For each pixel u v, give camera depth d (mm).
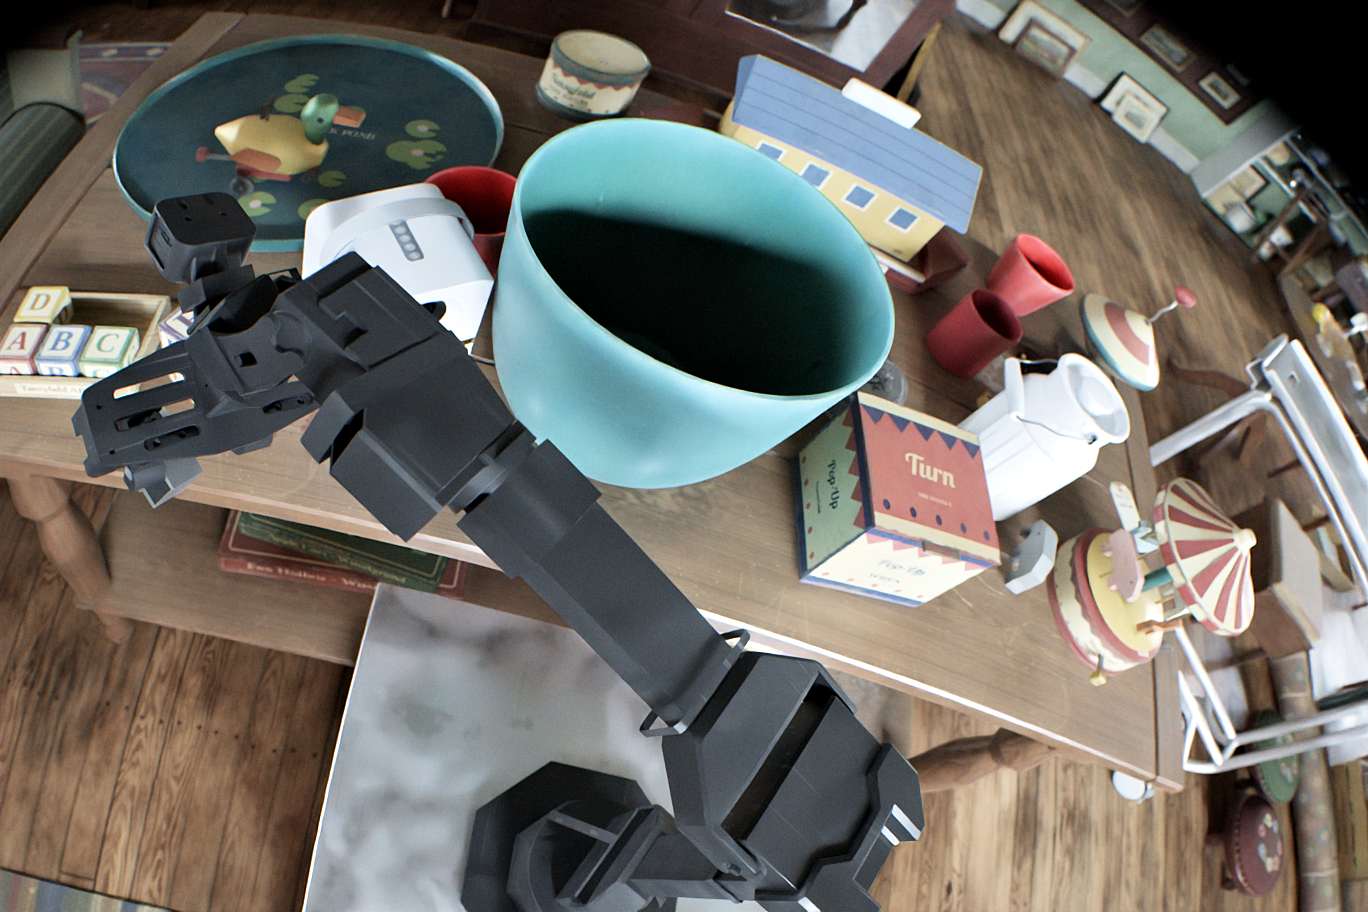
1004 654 853
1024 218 2337
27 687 1210
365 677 790
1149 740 921
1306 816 2156
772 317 693
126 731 1260
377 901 763
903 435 688
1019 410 717
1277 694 2274
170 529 1136
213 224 317
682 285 718
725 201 620
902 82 1647
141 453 342
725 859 395
